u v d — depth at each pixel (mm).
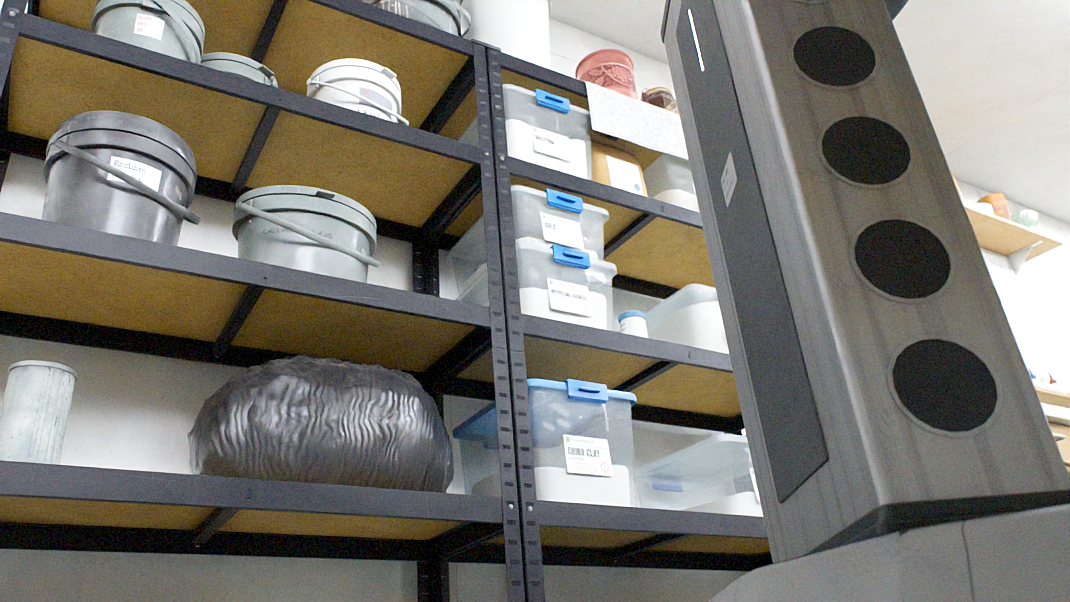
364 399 1622
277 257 1706
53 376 1561
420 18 2224
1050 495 476
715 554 2365
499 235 1949
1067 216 4803
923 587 408
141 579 1654
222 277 1542
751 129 677
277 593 1771
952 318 533
